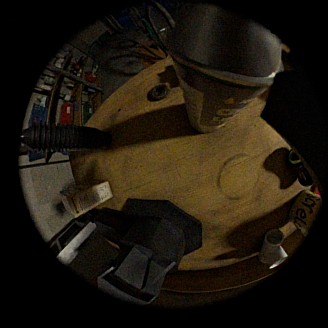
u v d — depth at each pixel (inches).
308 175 2.41
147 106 6.41
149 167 6.69
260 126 4.74
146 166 6.74
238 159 5.32
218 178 5.70
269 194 4.75
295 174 3.93
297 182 3.82
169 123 6.15
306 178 2.59
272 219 4.58
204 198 5.98
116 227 6.02
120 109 6.99
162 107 6.17
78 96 31.34
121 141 7.13
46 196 14.04
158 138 6.39
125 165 7.19
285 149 4.23
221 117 2.45
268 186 4.78
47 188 15.79
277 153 4.48
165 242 4.43
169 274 6.89
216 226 5.89
